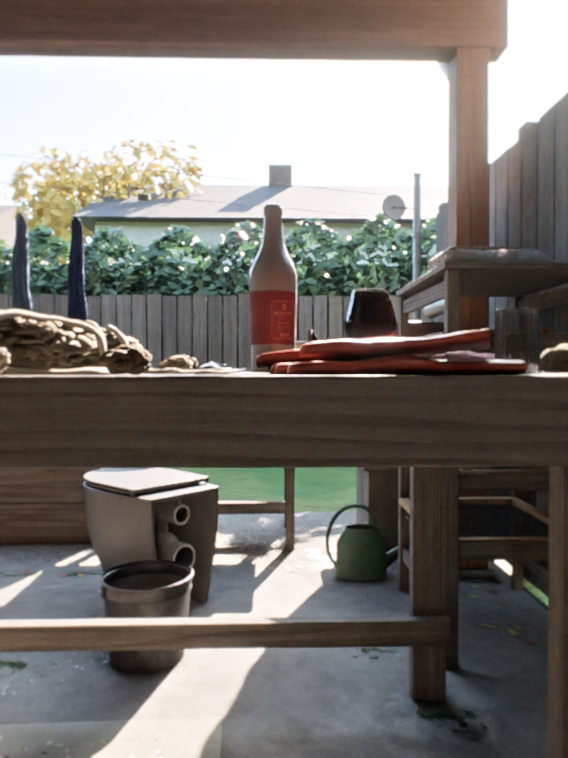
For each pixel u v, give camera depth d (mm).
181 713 1528
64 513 3016
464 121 2515
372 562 2481
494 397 735
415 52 2557
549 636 803
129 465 723
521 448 736
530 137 2365
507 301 2601
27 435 719
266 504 3119
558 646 778
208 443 726
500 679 1694
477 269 1739
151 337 6126
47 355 942
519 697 1601
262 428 727
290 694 1617
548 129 2212
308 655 1837
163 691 1632
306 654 1844
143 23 2472
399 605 2226
